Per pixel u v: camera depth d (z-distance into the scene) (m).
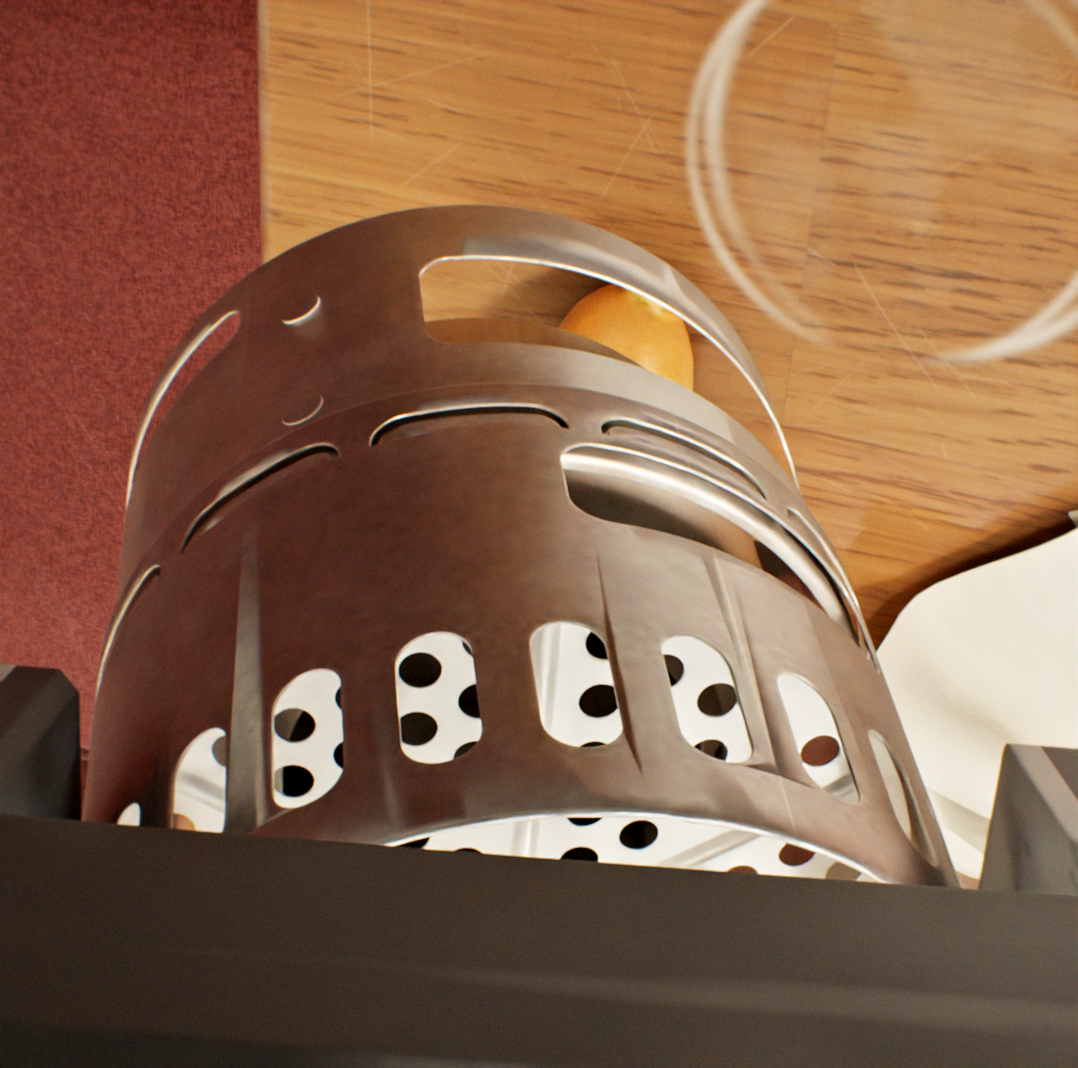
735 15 0.388
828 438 0.436
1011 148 0.386
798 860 0.243
